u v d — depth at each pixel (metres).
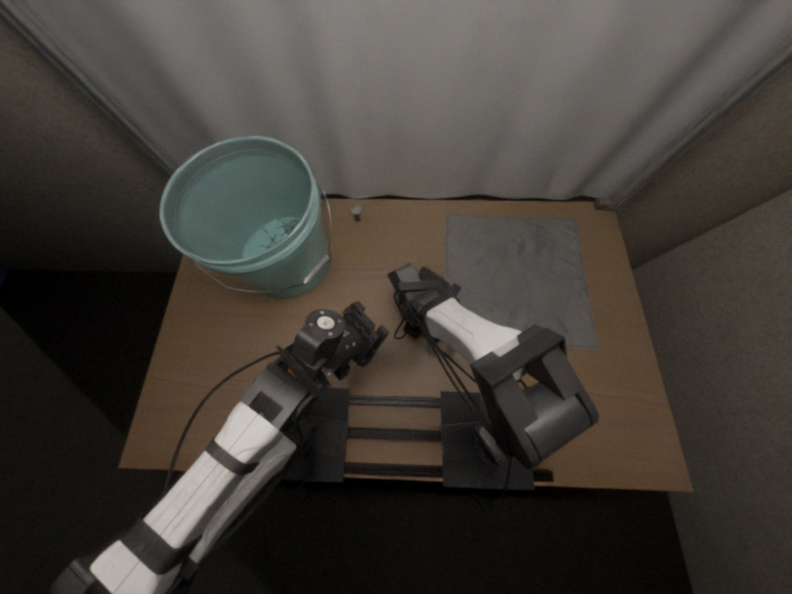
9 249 1.373
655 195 0.896
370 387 0.702
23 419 1.368
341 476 0.617
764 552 0.890
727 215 0.985
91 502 1.248
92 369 1.442
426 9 0.450
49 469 1.295
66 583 0.252
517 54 0.514
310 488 1.250
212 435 0.673
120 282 1.601
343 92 0.576
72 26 0.496
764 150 0.724
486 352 0.310
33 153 0.790
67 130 0.715
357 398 0.676
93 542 1.200
